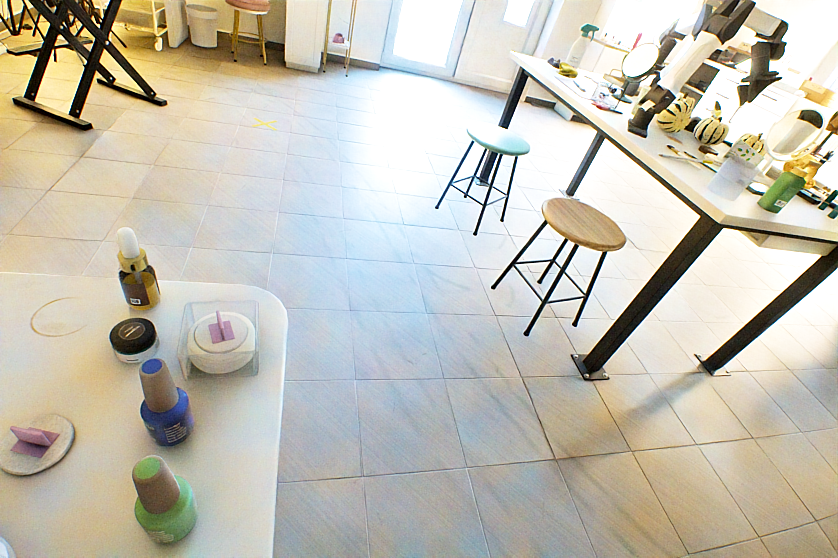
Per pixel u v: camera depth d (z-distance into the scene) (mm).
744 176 1336
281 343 381
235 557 249
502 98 4385
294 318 1377
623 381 1534
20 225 1380
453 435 1190
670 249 2534
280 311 410
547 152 3365
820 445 1528
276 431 317
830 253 1341
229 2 2957
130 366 326
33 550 224
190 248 1505
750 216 1025
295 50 3294
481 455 1163
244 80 2944
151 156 1902
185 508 233
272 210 1811
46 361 311
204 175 1890
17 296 346
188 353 333
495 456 1171
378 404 1208
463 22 3982
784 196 1066
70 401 293
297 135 2453
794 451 1471
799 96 3497
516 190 2622
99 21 2935
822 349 2078
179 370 334
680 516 1163
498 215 2301
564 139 3784
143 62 2757
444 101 3752
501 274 1717
